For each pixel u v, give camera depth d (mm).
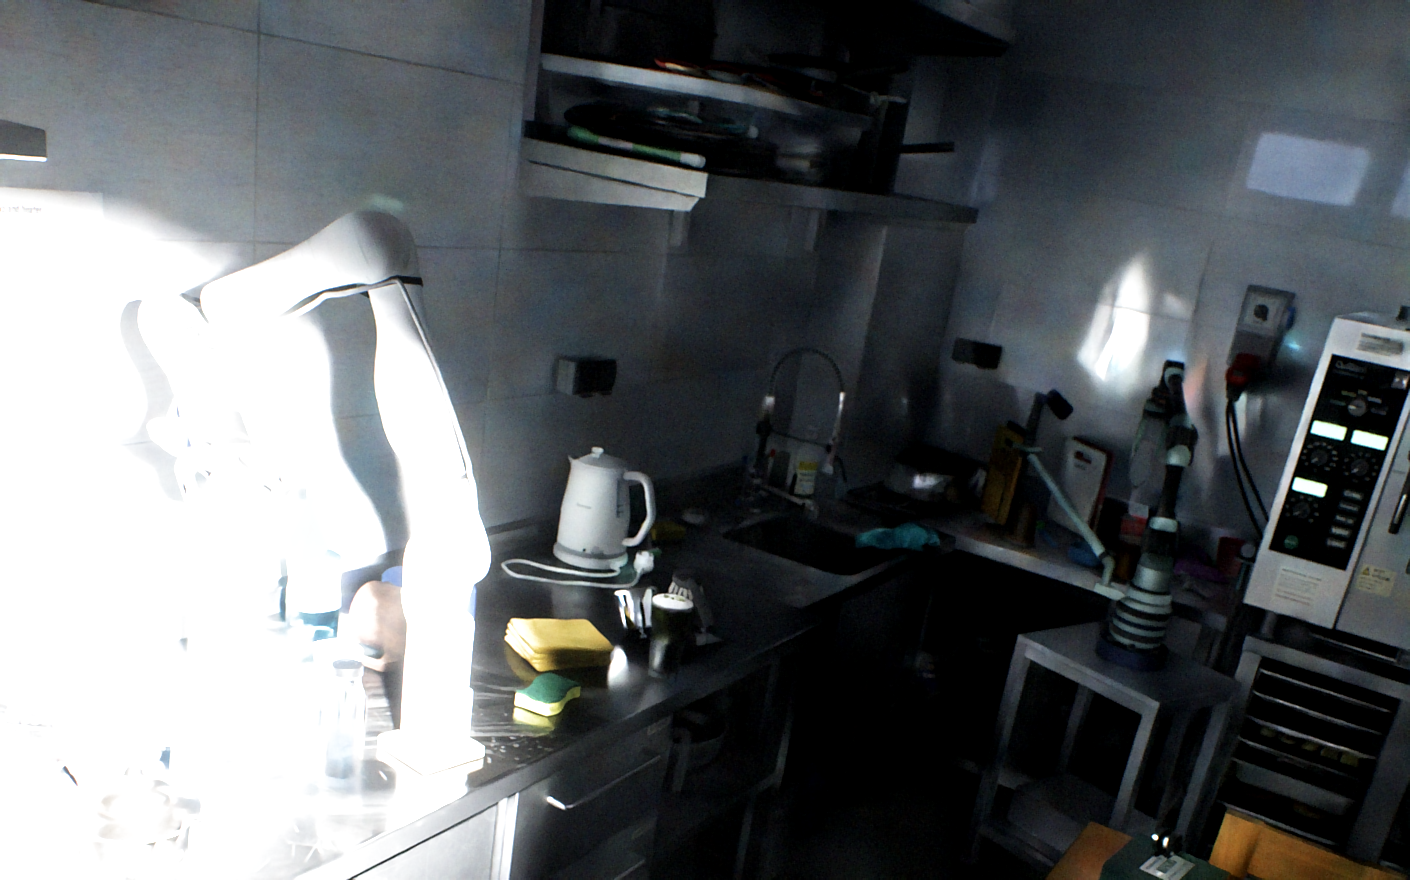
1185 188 3817
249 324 1792
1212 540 4008
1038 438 4220
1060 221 4015
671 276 3143
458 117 2383
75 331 1872
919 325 4076
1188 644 4149
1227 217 3781
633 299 3038
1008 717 3440
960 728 4182
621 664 2388
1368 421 3023
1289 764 3487
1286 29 3593
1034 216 4049
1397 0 3451
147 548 2102
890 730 3962
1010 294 4147
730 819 3127
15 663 1926
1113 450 4111
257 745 1833
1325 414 3065
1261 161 3701
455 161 2412
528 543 2929
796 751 3884
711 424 3537
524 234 2639
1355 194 3607
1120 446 4097
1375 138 3551
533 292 2722
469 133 2419
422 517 2649
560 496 3040
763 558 3247
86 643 2020
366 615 2180
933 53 3424
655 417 3284
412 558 1807
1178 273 3885
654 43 2391
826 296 3785
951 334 4275
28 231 1768
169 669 2061
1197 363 3922
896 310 3887
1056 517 4091
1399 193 3555
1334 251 3668
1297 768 3471
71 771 1707
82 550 2002
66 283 1838
